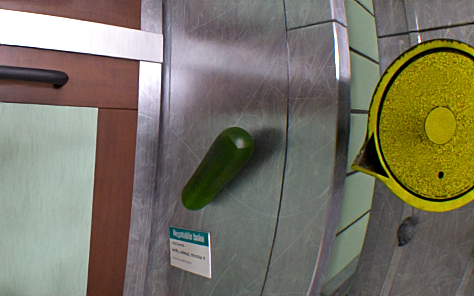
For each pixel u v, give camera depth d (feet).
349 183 1.065
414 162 0.371
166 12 1.655
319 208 0.706
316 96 0.774
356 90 1.109
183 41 1.489
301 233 0.747
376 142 0.472
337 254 1.045
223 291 1.007
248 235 0.959
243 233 0.984
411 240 0.536
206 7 1.323
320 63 0.765
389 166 0.431
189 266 1.227
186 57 1.459
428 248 0.458
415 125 0.380
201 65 1.344
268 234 0.873
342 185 0.711
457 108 0.283
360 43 1.162
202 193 1.093
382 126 0.461
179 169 1.434
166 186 1.522
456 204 0.250
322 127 0.743
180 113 1.474
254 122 1.018
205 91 1.305
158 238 1.527
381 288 0.579
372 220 0.716
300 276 0.703
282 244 0.807
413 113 0.388
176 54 1.543
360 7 1.208
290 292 0.718
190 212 1.308
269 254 0.847
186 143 1.404
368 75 1.196
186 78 1.448
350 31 1.110
